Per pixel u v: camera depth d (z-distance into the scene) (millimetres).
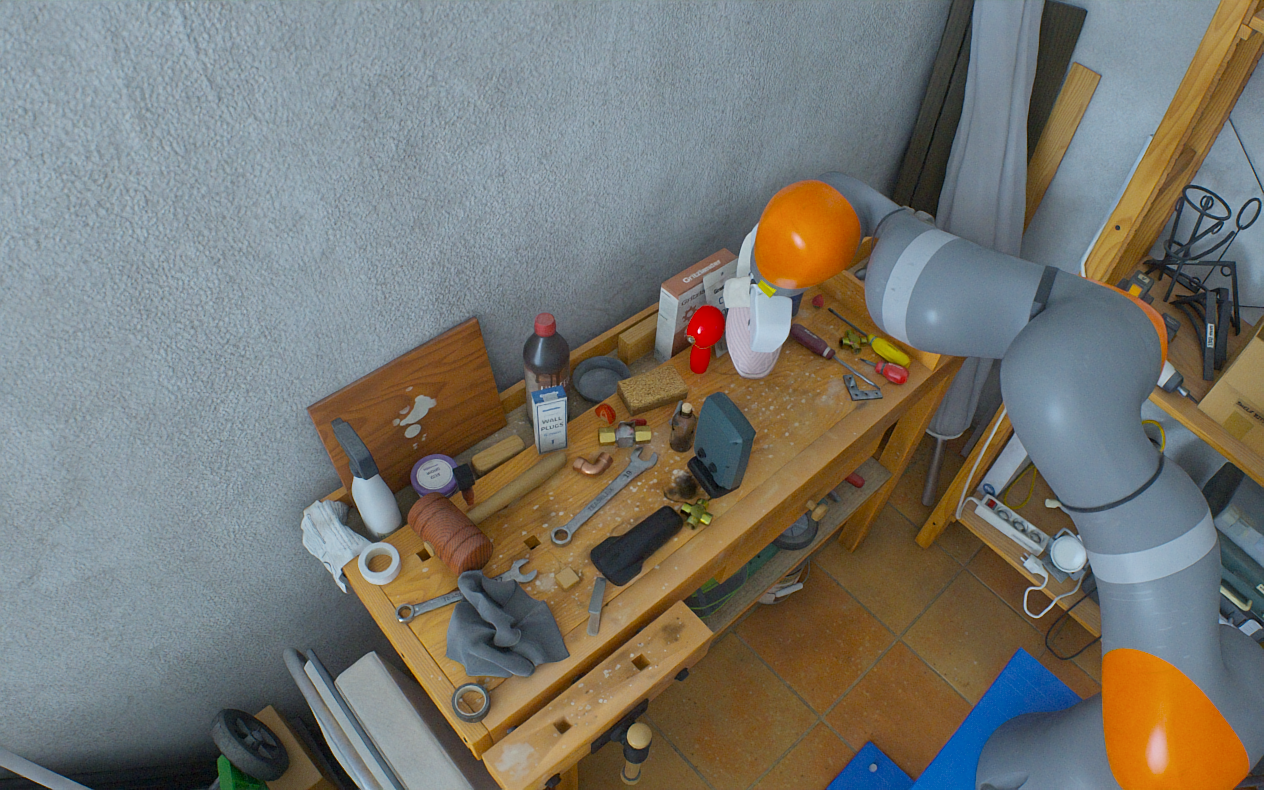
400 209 1010
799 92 1478
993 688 1126
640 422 1336
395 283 1085
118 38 634
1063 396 665
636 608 1130
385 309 1102
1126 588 713
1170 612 682
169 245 809
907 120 1873
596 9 1020
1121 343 671
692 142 1354
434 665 1053
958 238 834
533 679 1051
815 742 1836
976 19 1600
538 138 1101
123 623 1095
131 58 654
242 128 787
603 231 1345
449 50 909
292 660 1135
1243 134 1454
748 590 1660
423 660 1056
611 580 1147
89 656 1077
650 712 1867
